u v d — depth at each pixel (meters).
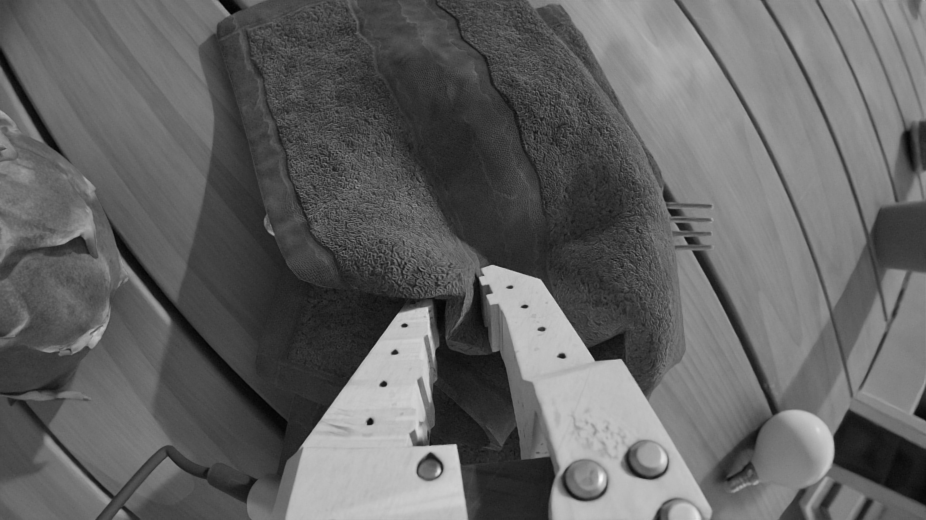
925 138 0.230
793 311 0.200
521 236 0.118
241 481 0.065
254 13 0.124
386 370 0.081
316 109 0.123
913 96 0.264
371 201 0.111
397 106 0.119
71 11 0.109
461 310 0.100
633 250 0.102
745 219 0.184
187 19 0.122
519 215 0.116
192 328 0.138
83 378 0.118
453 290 0.100
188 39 0.123
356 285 0.100
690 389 0.179
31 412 0.114
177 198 0.126
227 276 0.131
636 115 0.165
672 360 0.106
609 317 0.096
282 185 0.115
